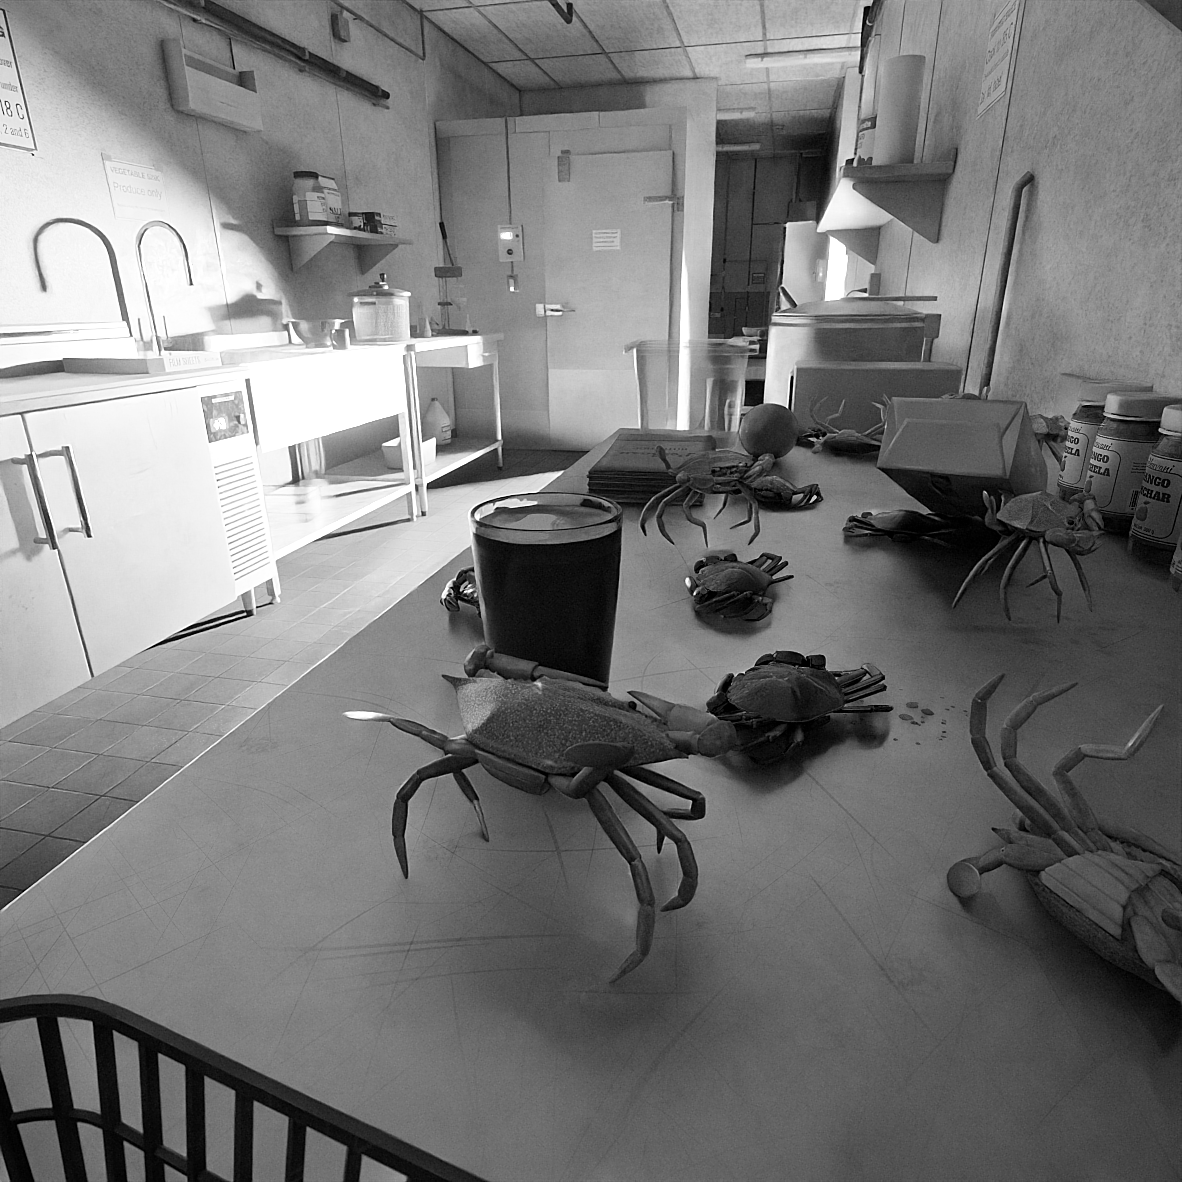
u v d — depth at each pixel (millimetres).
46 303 2708
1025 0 1569
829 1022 239
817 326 1716
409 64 5074
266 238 3818
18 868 1626
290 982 255
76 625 2060
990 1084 220
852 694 405
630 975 256
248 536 2751
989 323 1662
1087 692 436
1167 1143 204
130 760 2007
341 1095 219
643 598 579
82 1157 190
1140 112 1002
